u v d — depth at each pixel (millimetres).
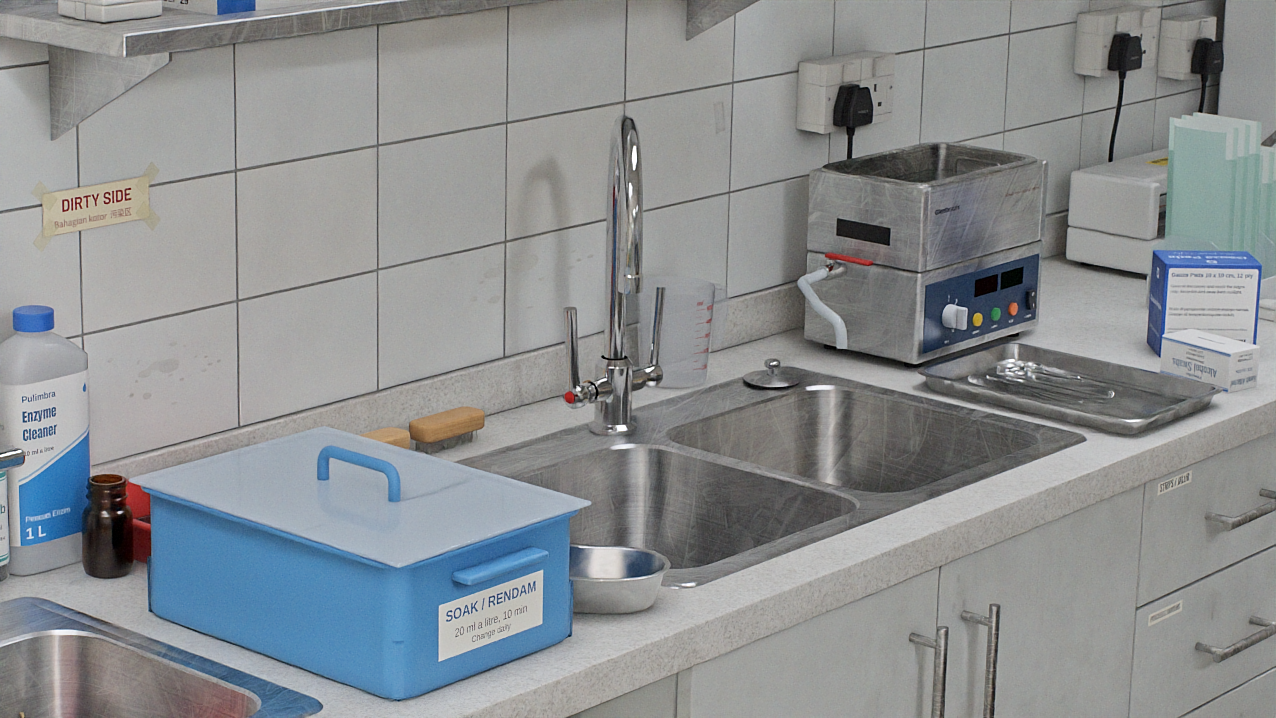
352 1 2805
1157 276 3650
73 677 2617
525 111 3281
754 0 3396
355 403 3149
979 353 3558
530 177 3308
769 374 3473
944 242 3534
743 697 2782
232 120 2949
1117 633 3316
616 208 3193
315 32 2754
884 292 3546
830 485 3084
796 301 3726
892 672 2973
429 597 2465
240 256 2992
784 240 3695
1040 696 3210
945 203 3520
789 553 2872
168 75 2875
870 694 2949
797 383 3463
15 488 2729
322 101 3040
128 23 2637
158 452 2948
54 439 2743
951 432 3375
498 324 3312
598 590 2673
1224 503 3455
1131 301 3925
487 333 3301
